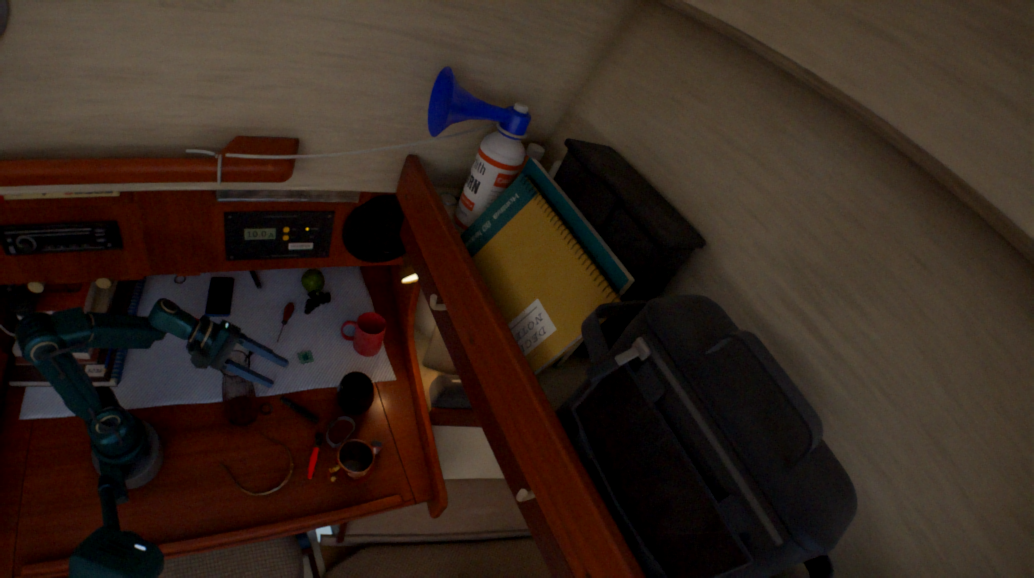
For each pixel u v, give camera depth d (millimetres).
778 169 418
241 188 587
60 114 367
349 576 1052
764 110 422
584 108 662
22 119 345
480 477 1215
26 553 525
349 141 599
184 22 362
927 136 187
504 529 1311
